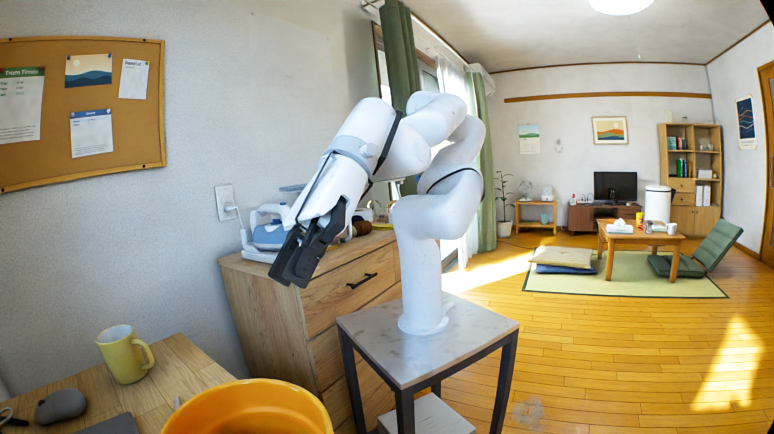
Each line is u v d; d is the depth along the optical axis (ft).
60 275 1.632
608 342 4.090
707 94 6.684
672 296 4.688
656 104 8.492
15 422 0.544
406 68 4.877
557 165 11.948
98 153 1.900
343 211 1.122
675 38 5.483
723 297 3.710
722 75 5.316
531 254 9.720
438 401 2.833
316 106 4.294
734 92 4.830
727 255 5.461
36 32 1.125
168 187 2.572
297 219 1.146
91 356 1.788
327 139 4.528
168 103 2.474
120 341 1.168
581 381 3.417
